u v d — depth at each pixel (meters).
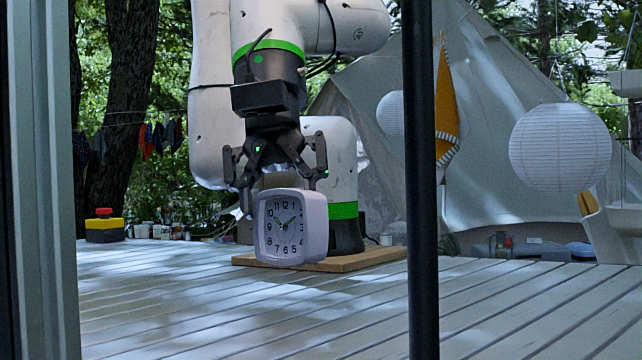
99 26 13.922
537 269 1.377
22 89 0.212
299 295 1.210
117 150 10.231
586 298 1.110
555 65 20.583
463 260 1.514
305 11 1.165
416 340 0.477
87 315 1.097
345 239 1.512
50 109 0.221
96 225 1.987
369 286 1.269
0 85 0.208
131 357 0.867
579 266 1.392
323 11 1.169
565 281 1.275
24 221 0.213
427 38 0.469
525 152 3.117
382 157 5.882
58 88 0.222
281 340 0.929
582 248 5.204
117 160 10.257
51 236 0.223
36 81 0.221
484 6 14.127
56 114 0.222
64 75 0.224
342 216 1.513
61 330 0.223
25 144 0.213
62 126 0.223
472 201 5.795
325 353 0.865
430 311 0.475
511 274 1.336
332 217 1.505
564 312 1.026
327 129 1.512
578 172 3.056
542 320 0.985
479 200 5.812
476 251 5.274
